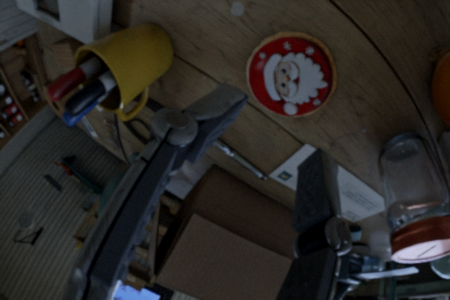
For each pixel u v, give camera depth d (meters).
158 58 0.178
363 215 0.301
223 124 0.056
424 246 0.087
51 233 1.370
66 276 1.246
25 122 1.171
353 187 0.258
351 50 0.132
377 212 0.279
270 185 0.339
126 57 0.140
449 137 0.118
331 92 0.165
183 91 0.246
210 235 0.241
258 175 0.310
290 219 0.366
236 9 0.144
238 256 0.246
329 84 0.157
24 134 1.442
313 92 0.166
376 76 0.137
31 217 1.059
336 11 0.113
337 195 0.056
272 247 0.316
